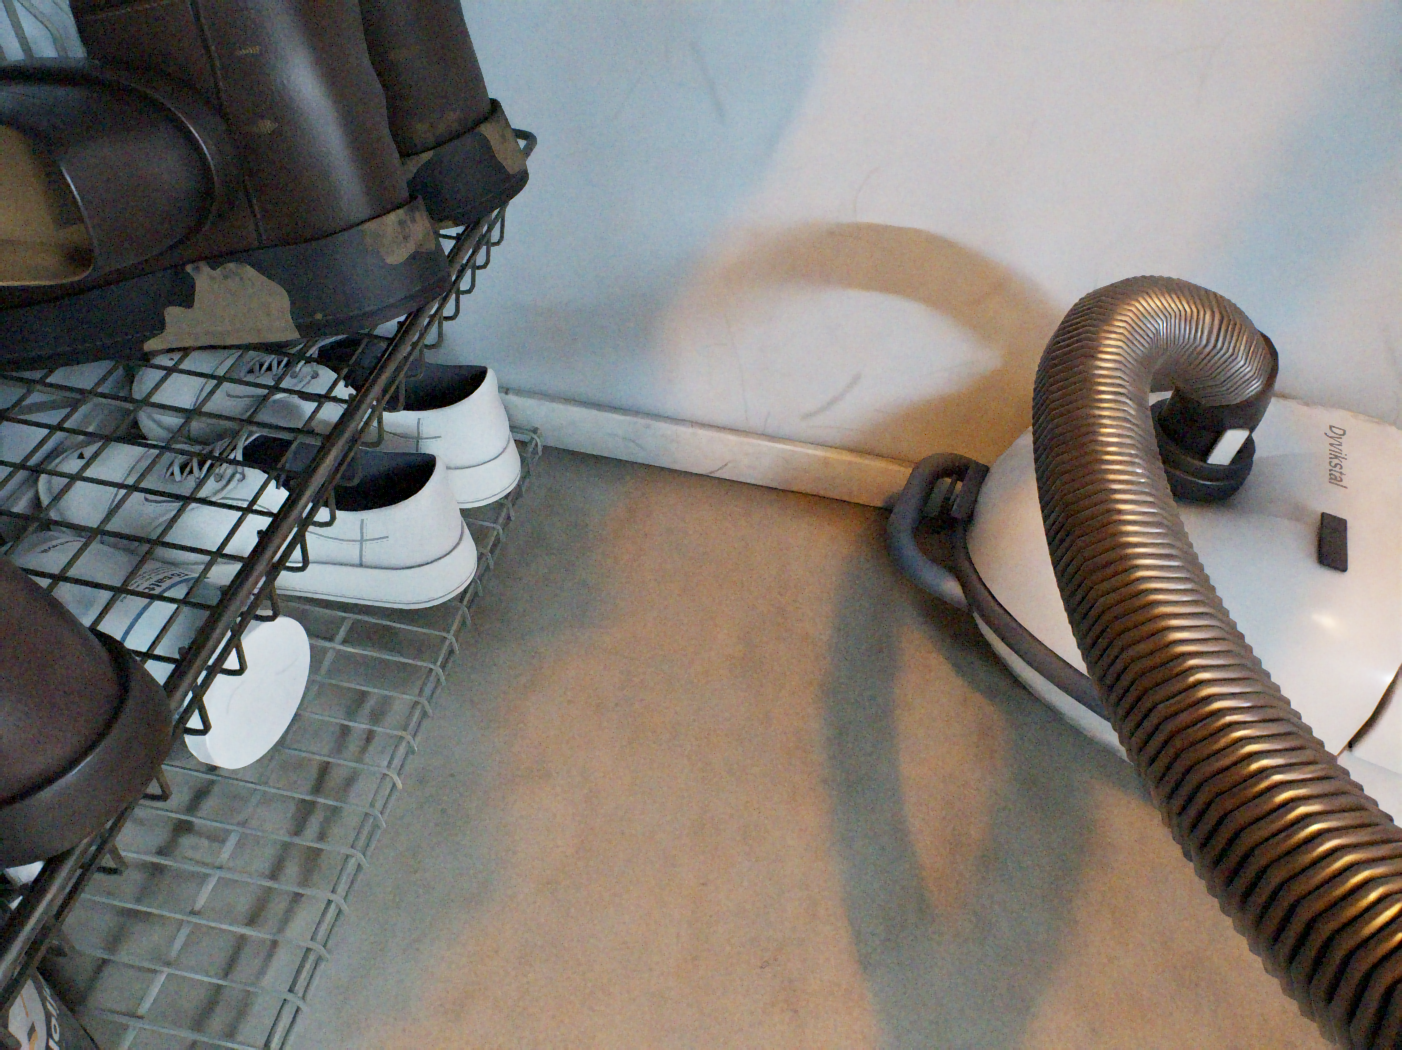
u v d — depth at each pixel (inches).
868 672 29.76
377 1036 21.78
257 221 17.03
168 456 26.59
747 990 23.14
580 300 31.18
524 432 31.69
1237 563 22.11
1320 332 27.60
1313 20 22.30
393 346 18.52
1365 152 24.08
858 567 32.67
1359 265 26.08
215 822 21.95
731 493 34.54
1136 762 11.79
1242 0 22.27
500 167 21.23
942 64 24.34
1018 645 25.62
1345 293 26.68
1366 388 28.58
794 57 24.83
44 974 22.04
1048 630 24.82
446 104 20.15
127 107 14.39
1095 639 12.83
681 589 31.35
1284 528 22.72
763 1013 22.82
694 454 34.36
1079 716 25.50
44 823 10.90
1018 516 25.15
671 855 25.25
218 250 17.49
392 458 26.01
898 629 31.01
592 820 25.71
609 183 28.16
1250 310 27.50
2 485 18.75
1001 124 25.11
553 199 28.83
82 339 18.32
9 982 13.81
